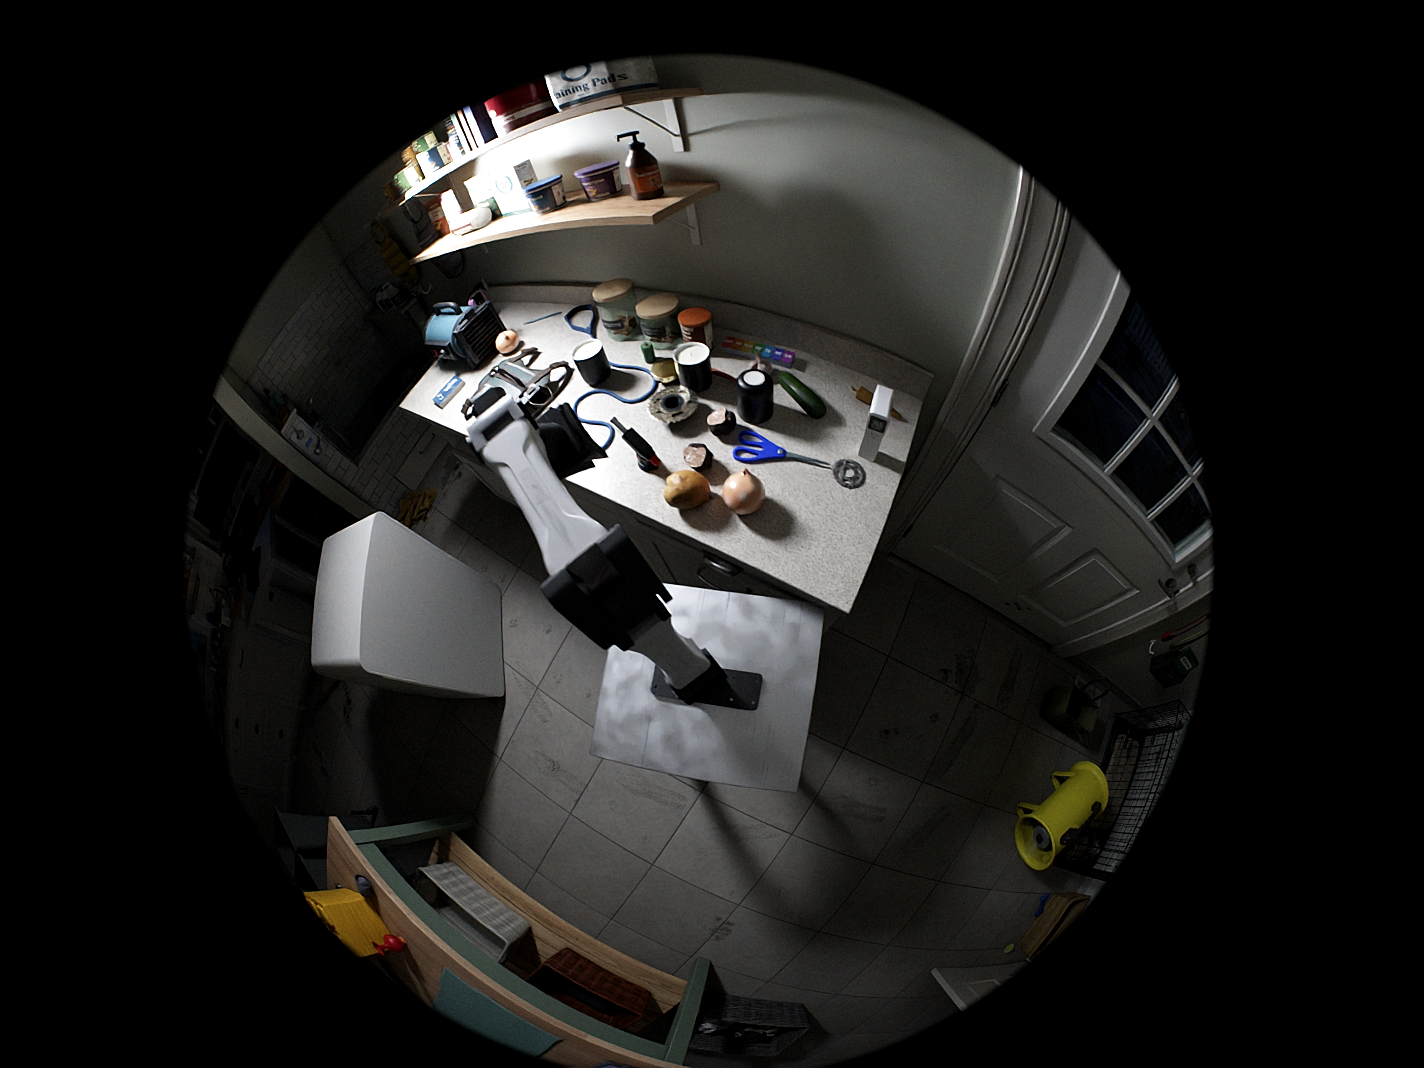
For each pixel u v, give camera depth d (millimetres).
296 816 794
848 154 356
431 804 1488
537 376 951
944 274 509
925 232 445
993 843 1119
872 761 1384
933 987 784
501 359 1084
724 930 1190
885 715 1437
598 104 236
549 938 1043
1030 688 1341
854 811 1323
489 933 1034
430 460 2142
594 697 1605
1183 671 536
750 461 828
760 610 788
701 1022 891
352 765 1583
